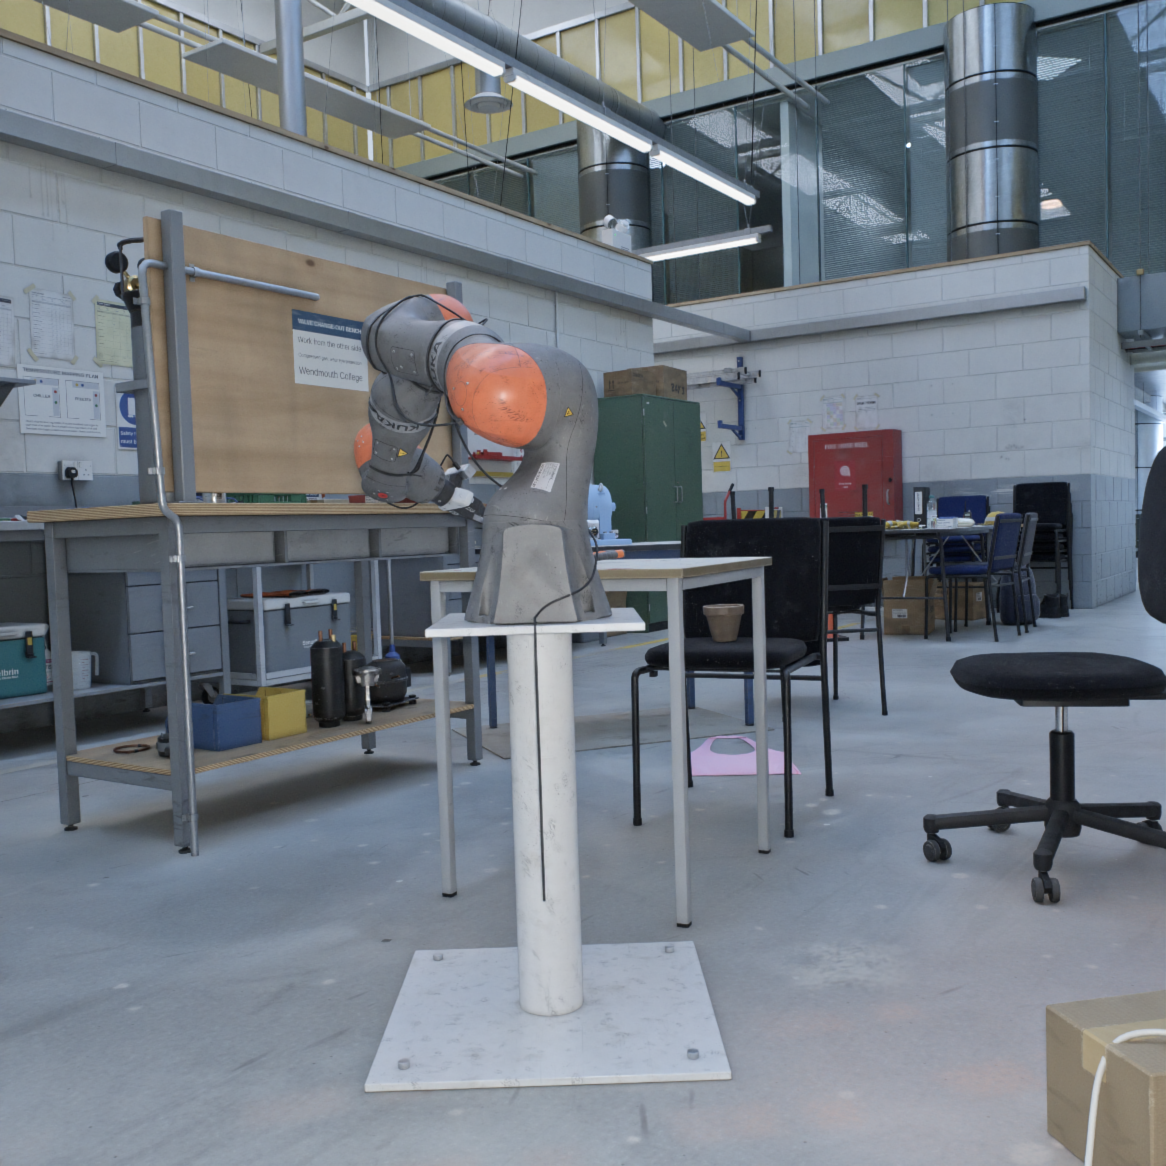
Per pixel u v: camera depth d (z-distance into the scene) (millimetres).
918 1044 1758
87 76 5305
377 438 2357
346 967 2148
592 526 4478
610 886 2582
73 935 2372
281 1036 1859
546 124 15282
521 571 1755
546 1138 1521
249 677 5309
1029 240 11819
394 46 16635
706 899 2471
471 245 7657
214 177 5781
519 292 8109
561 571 1755
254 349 3175
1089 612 9285
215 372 3064
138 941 2324
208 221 5872
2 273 4967
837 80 13067
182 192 5742
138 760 3118
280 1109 1621
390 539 3698
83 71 5288
